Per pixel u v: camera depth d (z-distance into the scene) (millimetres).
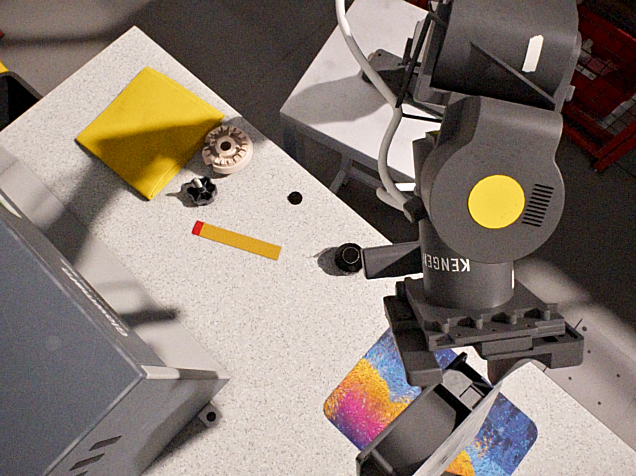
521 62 243
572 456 669
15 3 2023
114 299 721
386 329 723
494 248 205
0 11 2009
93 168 801
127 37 885
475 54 245
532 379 701
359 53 313
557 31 238
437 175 200
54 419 332
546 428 680
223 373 654
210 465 662
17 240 372
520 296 290
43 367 343
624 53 1722
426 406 342
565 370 1567
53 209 765
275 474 660
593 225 1730
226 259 754
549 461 667
